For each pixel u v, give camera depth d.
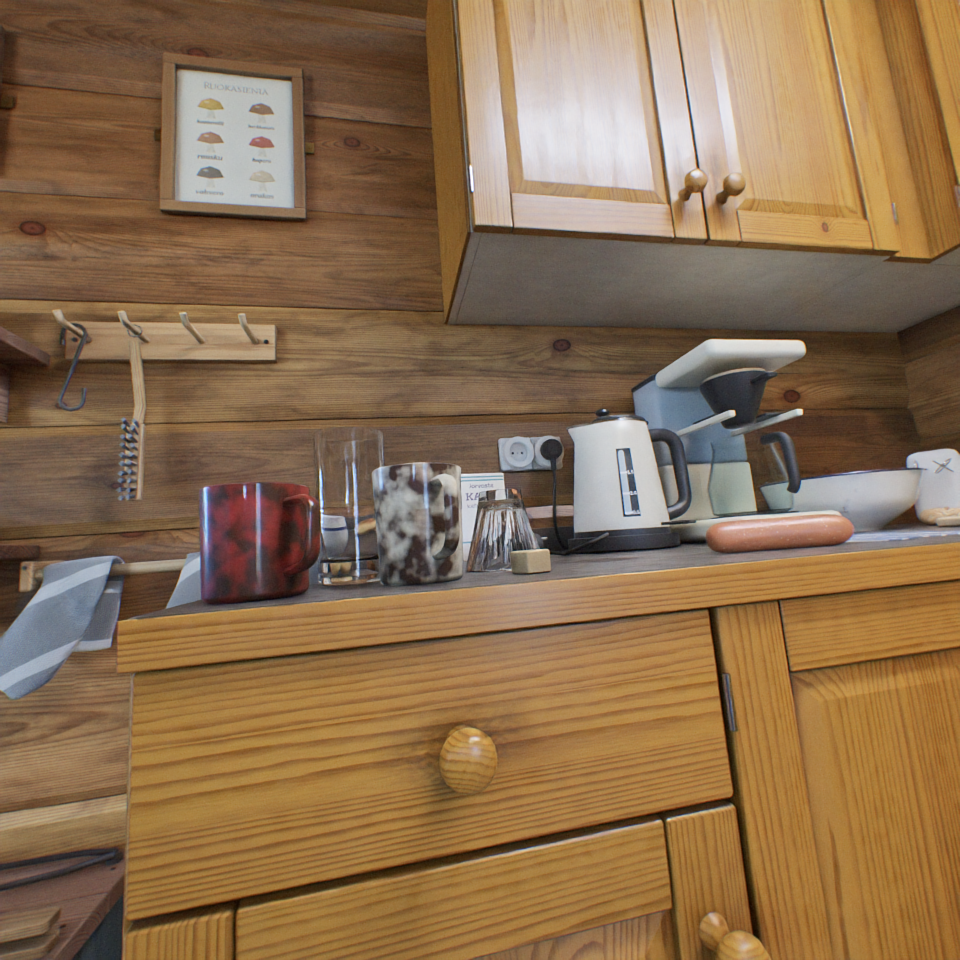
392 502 0.406
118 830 0.778
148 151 0.954
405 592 0.338
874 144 0.887
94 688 0.801
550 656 0.348
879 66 0.949
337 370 0.961
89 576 0.739
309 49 1.055
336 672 0.319
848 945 0.364
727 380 0.833
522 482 1.001
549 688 0.345
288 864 0.297
